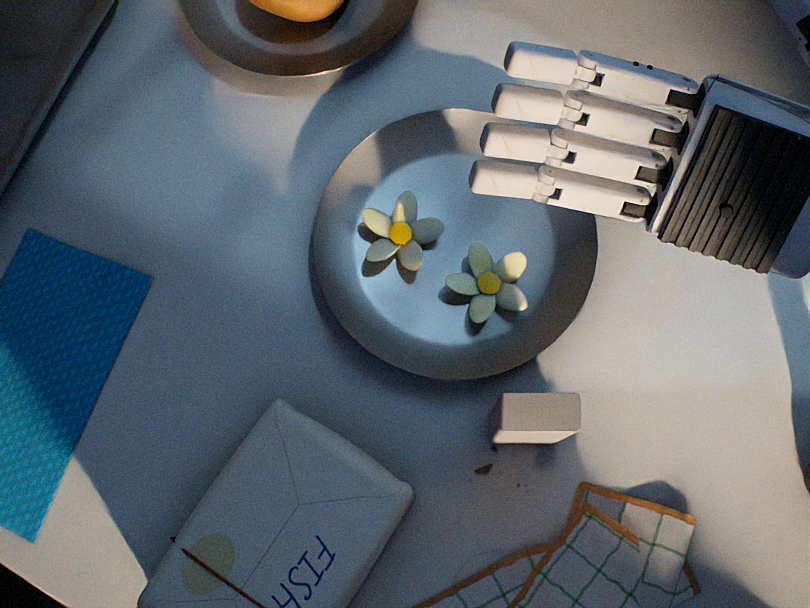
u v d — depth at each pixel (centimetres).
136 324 62.2
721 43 66.8
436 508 58.7
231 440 60.1
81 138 65.9
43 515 58.9
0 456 59.8
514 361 59.4
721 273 62.2
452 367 59.7
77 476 59.6
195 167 65.0
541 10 67.7
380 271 62.6
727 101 38.4
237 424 60.3
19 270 63.1
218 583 52.1
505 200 63.7
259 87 66.5
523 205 63.5
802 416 59.6
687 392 60.2
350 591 52.9
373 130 65.4
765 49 66.6
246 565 52.3
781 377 60.3
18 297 62.6
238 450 54.4
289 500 53.3
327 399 60.7
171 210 64.2
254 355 61.5
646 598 56.0
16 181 65.1
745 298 61.8
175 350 61.7
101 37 68.0
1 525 58.6
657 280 62.2
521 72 38.0
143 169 65.1
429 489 59.1
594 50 66.7
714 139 39.0
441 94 66.0
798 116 38.6
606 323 61.5
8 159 63.4
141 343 61.9
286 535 52.7
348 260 62.5
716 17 67.3
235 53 66.0
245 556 52.5
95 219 64.2
